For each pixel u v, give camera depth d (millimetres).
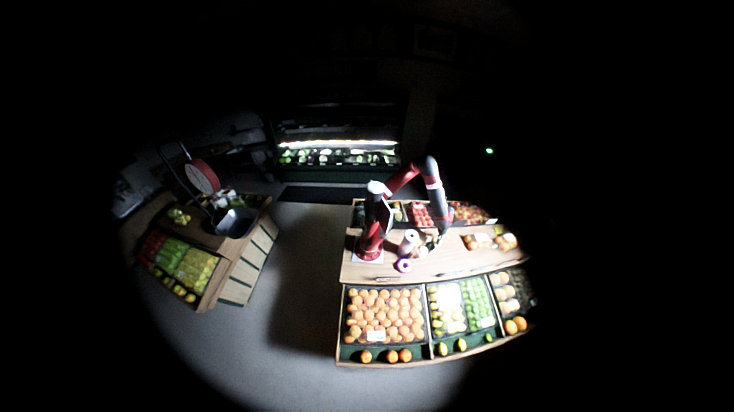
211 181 554
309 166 2881
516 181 2973
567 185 2904
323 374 700
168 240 829
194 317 817
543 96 1760
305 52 2033
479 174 2978
